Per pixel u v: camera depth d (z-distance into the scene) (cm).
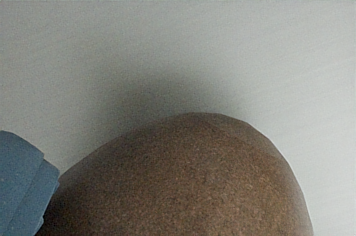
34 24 11.5
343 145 10.8
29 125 11.9
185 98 11.2
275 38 10.8
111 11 11.2
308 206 11.1
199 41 11.0
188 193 6.9
